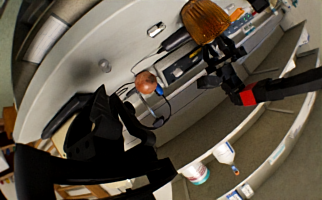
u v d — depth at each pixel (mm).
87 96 198
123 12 101
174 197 486
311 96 434
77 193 585
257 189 616
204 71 638
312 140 460
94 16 95
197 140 472
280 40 702
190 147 453
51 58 90
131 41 165
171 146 570
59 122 158
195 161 353
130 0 96
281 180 476
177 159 420
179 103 623
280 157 657
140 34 164
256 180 639
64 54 91
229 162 421
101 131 53
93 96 98
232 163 430
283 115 484
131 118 111
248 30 561
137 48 200
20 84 156
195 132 556
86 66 135
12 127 392
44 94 98
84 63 127
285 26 763
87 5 264
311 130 556
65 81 121
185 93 628
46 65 90
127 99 664
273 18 693
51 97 116
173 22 193
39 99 93
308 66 497
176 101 624
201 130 534
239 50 225
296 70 637
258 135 545
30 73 213
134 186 358
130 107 566
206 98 690
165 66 352
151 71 452
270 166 650
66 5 203
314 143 407
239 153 541
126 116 110
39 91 87
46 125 156
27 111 84
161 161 104
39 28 175
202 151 375
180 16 186
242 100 253
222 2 222
